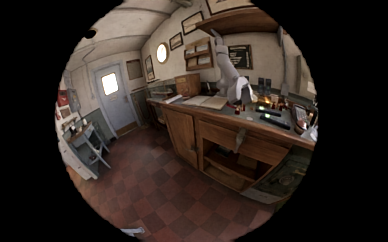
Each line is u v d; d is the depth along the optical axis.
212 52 0.648
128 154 1.298
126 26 0.530
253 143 0.297
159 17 0.607
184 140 0.780
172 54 1.006
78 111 0.805
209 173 0.809
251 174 0.429
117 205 0.406
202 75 0.868
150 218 0.383
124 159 1.178
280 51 0.216
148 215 0.413
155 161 1.160
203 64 0.724
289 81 0.269
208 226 0.301
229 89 0.347
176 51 0.932
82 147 0.664
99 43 0.486
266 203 0.273
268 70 0.381
